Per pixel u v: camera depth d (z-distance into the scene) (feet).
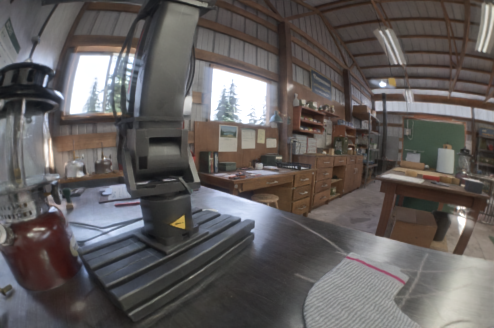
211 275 0.698
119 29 3.595
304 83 10.128
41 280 0.367
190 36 0.567
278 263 0.794
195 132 6.256
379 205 10.061
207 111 6.477
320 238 1.021
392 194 3.487
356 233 1.055
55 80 2.651
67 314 0.317
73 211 1.213
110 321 0.367
